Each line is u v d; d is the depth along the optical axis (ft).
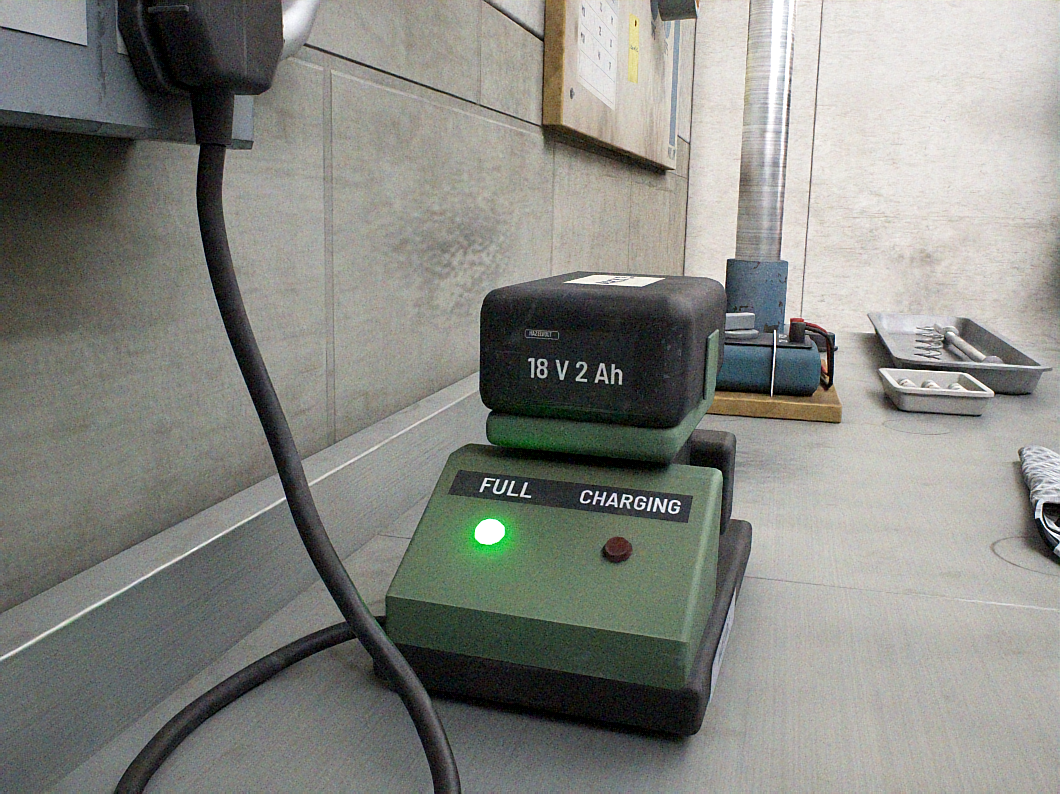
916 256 6.309
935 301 6.328
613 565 1.006
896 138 6.211
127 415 1.048
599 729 0.986
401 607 1.016
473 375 2.186
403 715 1.003
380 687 1.060
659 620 0.949
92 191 0.968
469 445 1.199
